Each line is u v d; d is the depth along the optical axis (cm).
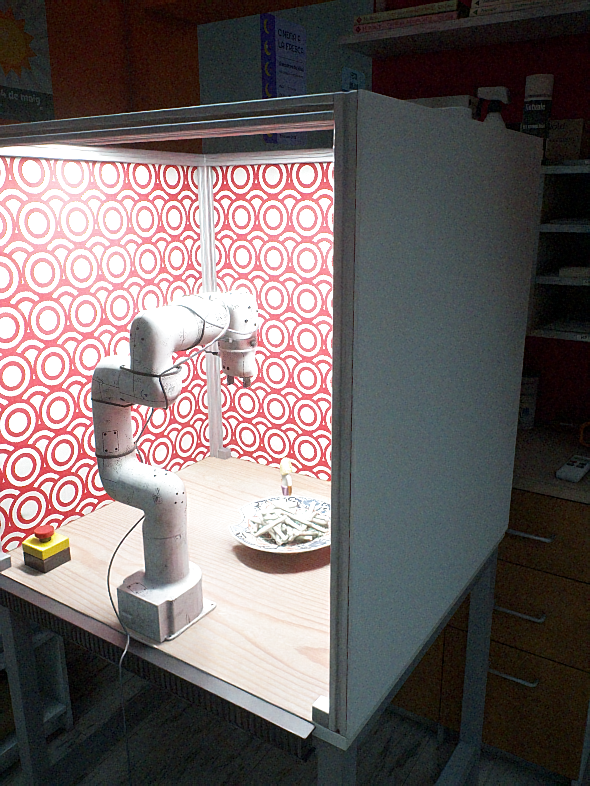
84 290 154.4
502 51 188.6
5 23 215.8
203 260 185.5
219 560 144.1
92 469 164.4
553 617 170.2
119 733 178.9
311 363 177.6
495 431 136.5
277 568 140.9
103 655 120.7
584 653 168.1
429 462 106.9
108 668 233.8
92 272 155.6
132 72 260.2
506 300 129.2
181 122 87.4
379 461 90.6
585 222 158.4
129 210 162.0
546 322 179.1
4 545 146.7
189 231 180.5
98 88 250.0
